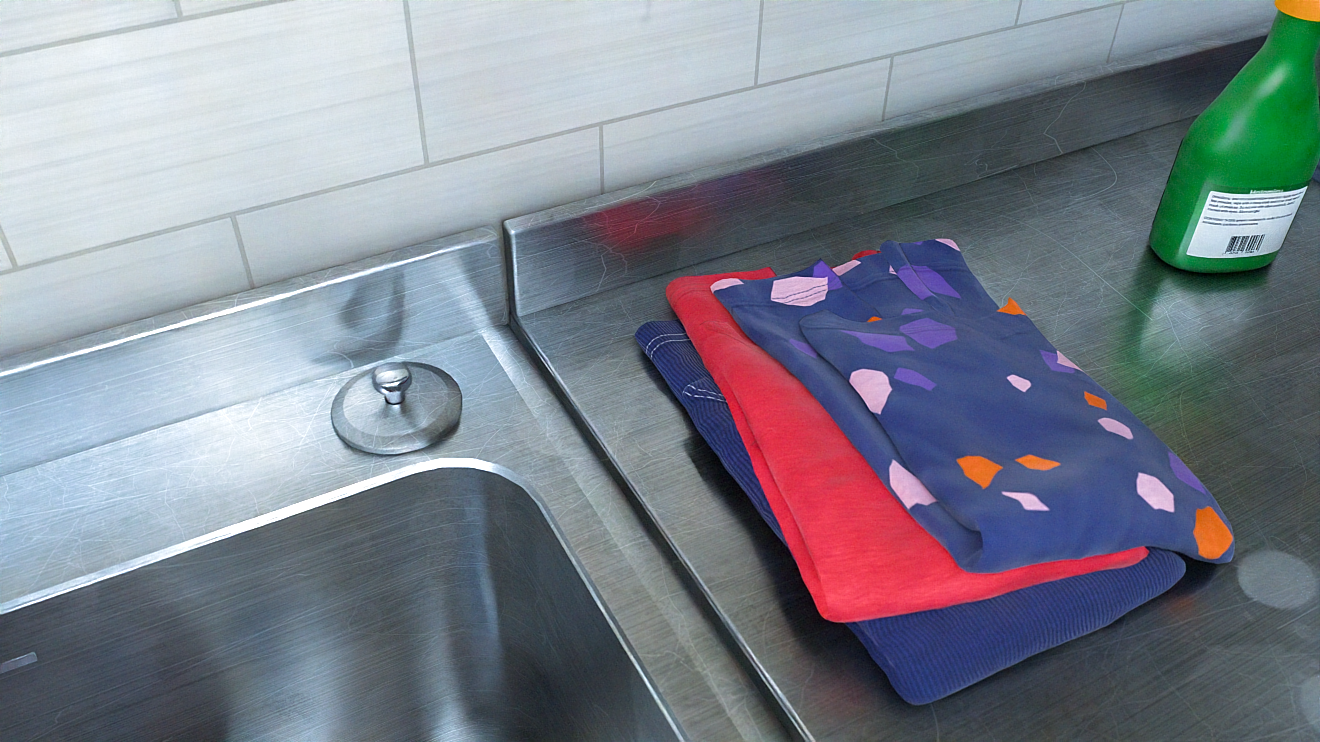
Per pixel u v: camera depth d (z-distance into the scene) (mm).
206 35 482
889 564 460
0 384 511
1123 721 446
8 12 438
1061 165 780
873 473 508
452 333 623
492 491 563
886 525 480
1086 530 454
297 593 560
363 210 572
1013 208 736
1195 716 448
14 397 518
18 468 541
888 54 680
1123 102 787
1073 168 777
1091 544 455
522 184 609
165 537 514
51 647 506
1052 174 771
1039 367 577
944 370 554
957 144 729
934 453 498
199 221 532
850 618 448
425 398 576
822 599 462
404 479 551
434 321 611
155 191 513
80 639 511
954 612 460
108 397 542
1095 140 798
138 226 519
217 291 559
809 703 452
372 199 571
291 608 564
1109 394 572
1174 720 446
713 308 621
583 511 530
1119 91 777
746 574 502
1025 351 594
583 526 523
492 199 606
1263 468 556
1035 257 694
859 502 488
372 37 519
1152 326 642
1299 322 648
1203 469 555
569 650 558
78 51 460
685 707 450
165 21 470
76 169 489
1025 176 768
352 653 604
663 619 483
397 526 567
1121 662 468
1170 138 813
